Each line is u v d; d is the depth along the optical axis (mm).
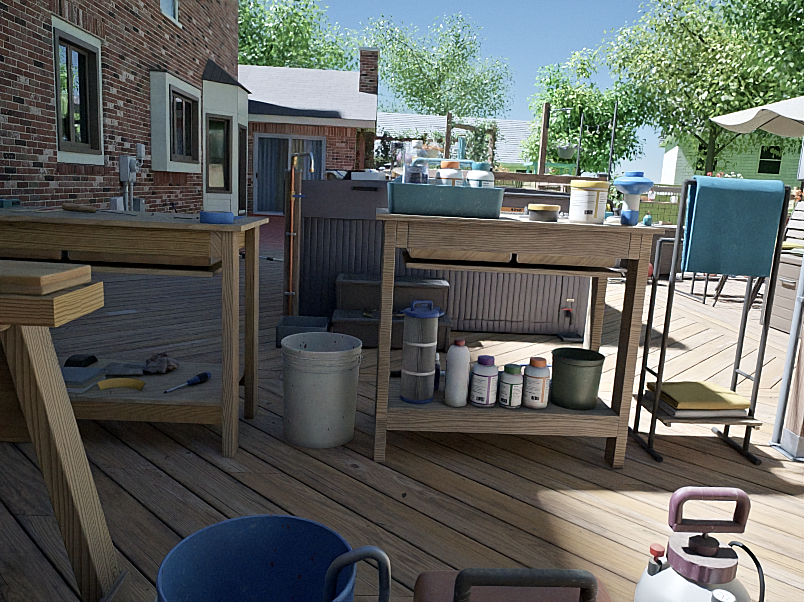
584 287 4162
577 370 2172
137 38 9122
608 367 3525
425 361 2161
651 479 2143
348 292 3812
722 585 999
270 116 15077
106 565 1018
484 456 2260
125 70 8753
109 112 8292
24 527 1655
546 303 4177
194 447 2204
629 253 2061
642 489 2066
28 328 923
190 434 2313
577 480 2107
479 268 2091
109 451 2135
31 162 6470
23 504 1764
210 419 2108
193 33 11791
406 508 1865
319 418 2222
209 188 13142
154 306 4495
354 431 2425
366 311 3751
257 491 1920
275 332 3924
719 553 1025
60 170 7019
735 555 1021
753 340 4426
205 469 2044
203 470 2036
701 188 2150
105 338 3566
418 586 935
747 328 4845
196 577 1037
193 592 1034
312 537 1086
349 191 3951
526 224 2010
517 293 4156
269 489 1935
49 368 959
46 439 940
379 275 4034
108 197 8402
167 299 4770
